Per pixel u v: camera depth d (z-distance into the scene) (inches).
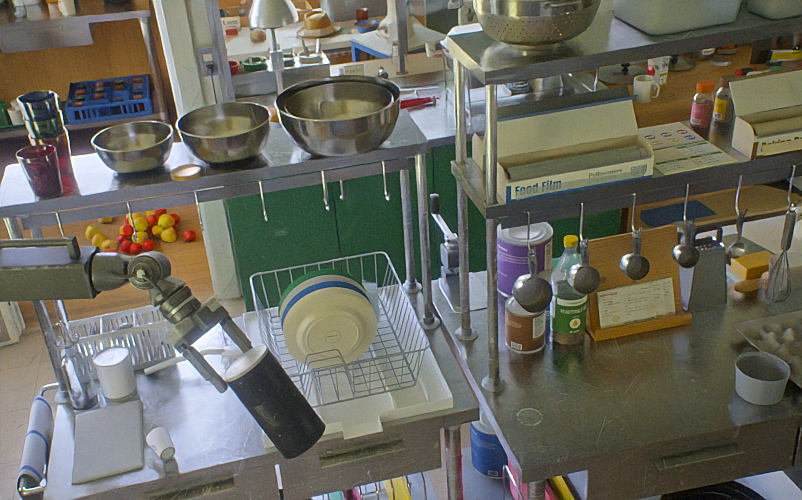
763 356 83.06
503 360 88.78
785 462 82.94
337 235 139.96
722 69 157.05
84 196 78.62
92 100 225.95
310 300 83.26
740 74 152.66
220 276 164.31
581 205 77.60
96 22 233.18
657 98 148.09
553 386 84.88
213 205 157.19
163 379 89.93
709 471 81.33
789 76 81.45
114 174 81.86
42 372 151.43
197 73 145.53
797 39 158.72
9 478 130.27
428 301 93.14
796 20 73.44
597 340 90.54
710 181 79.80
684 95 148.26
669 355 87.97
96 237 185.68
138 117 226.08
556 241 150.48
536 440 78.71
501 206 75.28
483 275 102.82
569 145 82.23
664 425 79.52
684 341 89.77
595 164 76.72
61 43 212.37
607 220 150.86
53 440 83.35
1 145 239.94
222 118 86.78
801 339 88.17
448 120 140.45
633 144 79.10
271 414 65.38
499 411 82.26
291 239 138.30
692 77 154.98
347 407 83.52
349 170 83.96
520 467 76.03
